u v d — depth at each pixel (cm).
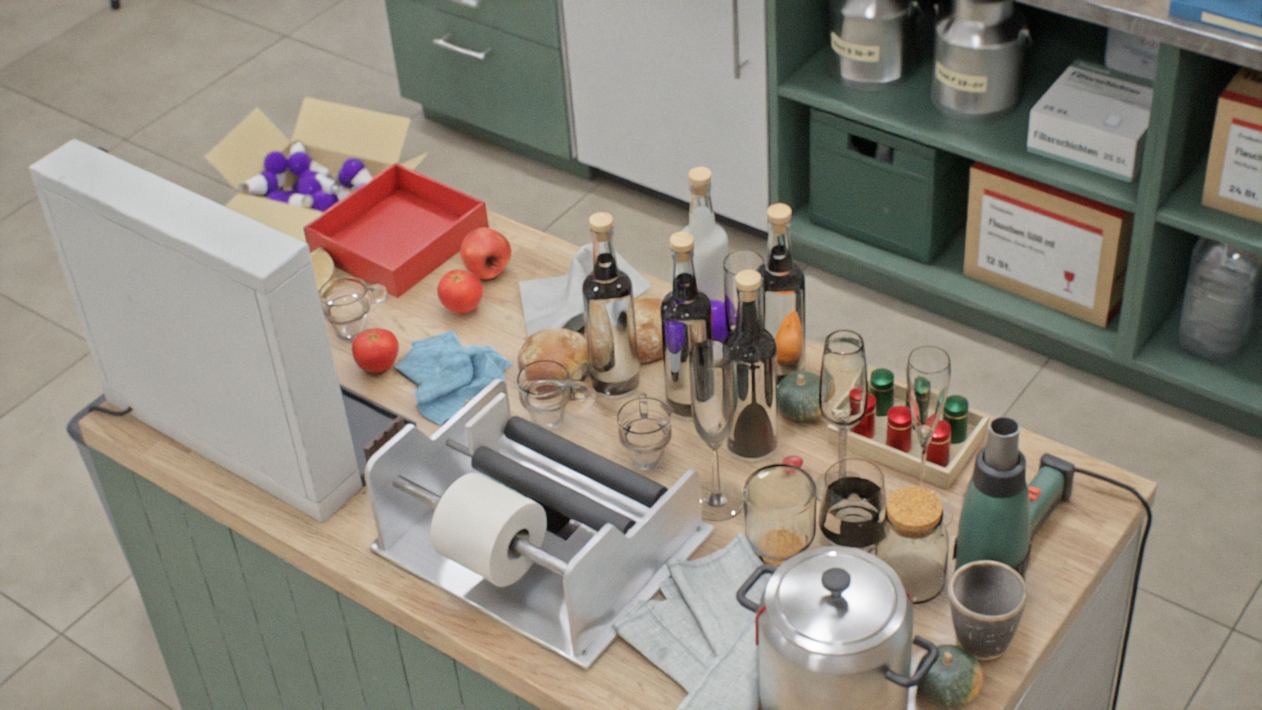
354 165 418.9
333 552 217.2
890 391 225.8
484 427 215.7
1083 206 344.3
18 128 468.0
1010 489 193.0
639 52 387.7
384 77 474.3
